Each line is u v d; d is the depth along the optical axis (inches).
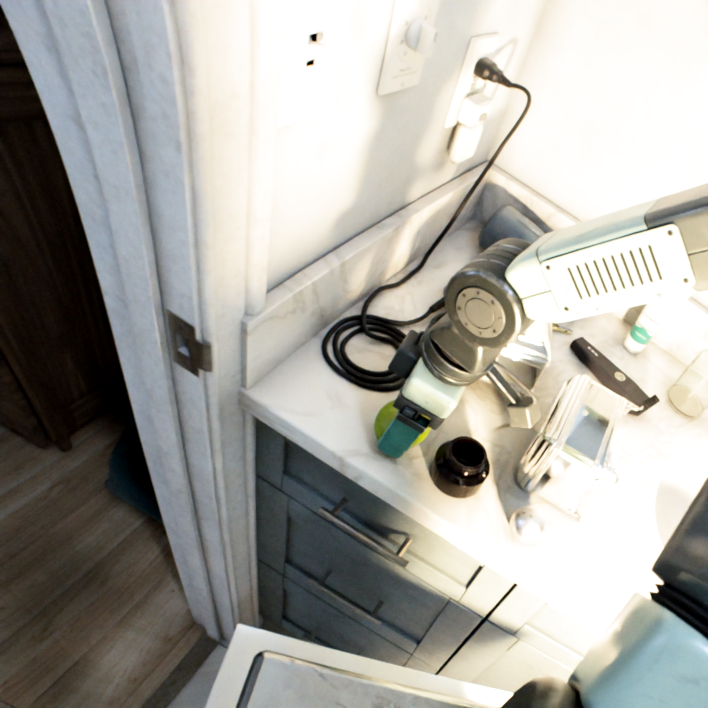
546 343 27.93
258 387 23.63
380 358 27.62
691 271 14.40
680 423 35.90
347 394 25.65
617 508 29.73
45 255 34.25
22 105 28.84
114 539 46.31
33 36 13.09
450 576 30.05
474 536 24.99
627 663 7.98
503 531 25.82
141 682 42.08
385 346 28.16
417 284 31.57
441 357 19.53
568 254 15.32
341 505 27.47
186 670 44.00
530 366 28.10
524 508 25.23
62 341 38.96
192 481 27.32
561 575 26.03
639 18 27.06
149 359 20.44
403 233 28.59
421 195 29.58
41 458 46.61
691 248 14.01
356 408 25.49
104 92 12.98
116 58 12.57
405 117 22.99
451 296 17.44
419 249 32.04
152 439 25.81
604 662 8.64
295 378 24.75
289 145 17.56
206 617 42.33
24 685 38.52
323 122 18.38
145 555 46.95
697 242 13.84
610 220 15.17
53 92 14.00
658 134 30.81
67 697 39.31
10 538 42.61
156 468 27.88
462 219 35.47
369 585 34.42
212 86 13.25
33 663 39.37
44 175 31.61
